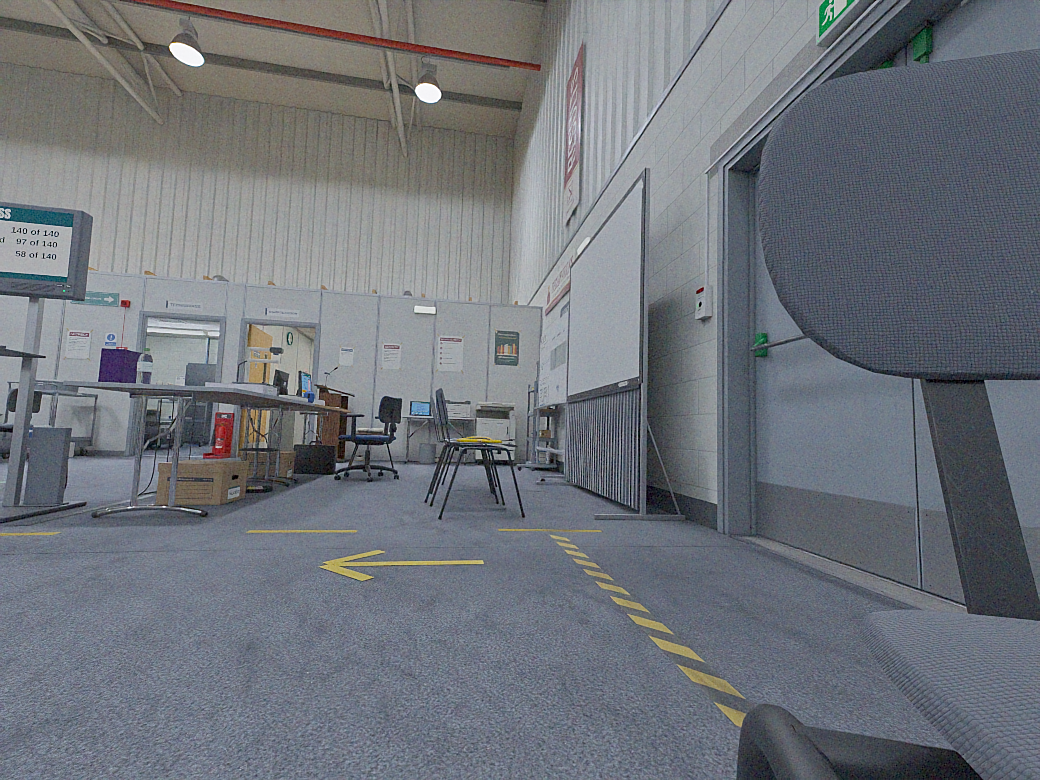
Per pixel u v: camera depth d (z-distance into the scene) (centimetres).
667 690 98.6
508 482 485.8
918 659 16.6
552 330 579.1
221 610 133.2
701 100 311.7
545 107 876.6
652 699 95.0
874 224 28.8
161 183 1198.9
